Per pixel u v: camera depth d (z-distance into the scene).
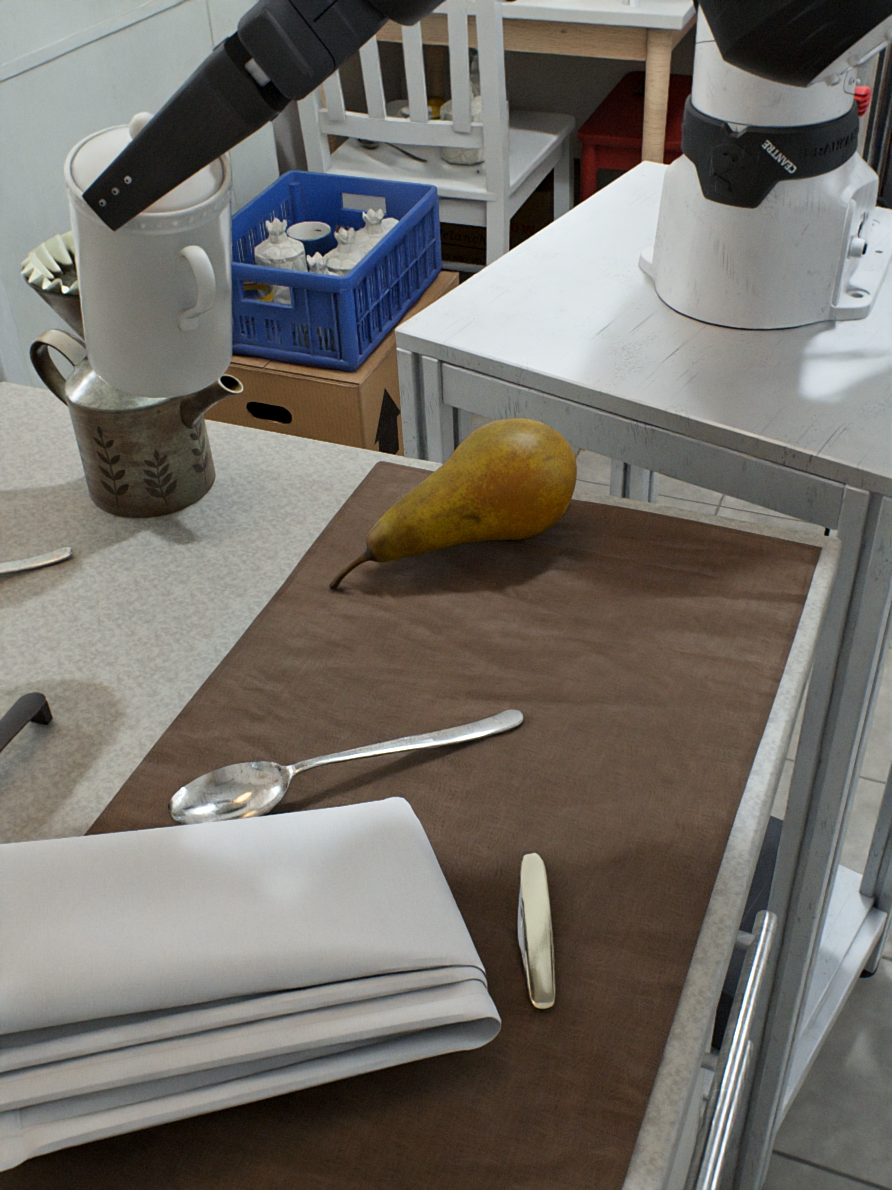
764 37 0.508
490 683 0.711
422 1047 0.520
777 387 0.873
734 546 0.799
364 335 2.141
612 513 0.831
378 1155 0.504
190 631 0.758
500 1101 0.520
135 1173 0.502
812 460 0.813
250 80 0.488
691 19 2.502
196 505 0.859
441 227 3.148
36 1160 0.508
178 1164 0.505
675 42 2.422
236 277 2.092
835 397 0.860
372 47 2.300
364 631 0.749
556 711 0.692
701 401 0.863
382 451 2.252
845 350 0.909
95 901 0.536
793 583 0.768
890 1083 1.486
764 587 0.767
